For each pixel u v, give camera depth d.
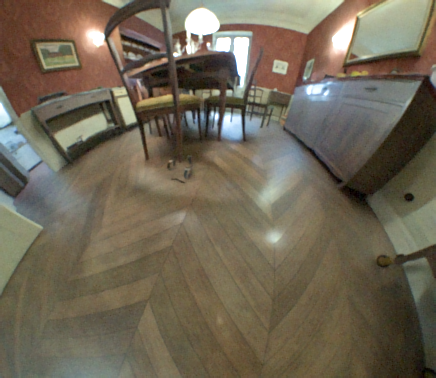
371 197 0.422
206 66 0.543
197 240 0.371
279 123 2.520
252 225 0.415
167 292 0.238
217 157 0.801
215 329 0.167
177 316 0.189
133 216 0.425
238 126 1.604
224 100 0.729
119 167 0.723
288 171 0.708
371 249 0.215
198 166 0.709
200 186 0.574
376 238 0.240
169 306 0.208
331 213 0.426
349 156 0.470
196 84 1.049
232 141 1.062
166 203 0.488
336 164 0.607
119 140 1.286
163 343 0.125
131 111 1.565
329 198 0.511
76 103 0.634
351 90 0.321
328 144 0.704
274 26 0.907
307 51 0.999
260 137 1.244
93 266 0.239
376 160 0.273
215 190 0.555
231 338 0.145
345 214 0.408
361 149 0.359
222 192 0.546
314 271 0.249
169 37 0.210
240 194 0.537
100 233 0.341
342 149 0.537
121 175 0.645
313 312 0.151
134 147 1.005
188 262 0.313
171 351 0.111
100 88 0.850
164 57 0.284
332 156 0.655
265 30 1.061
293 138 1.456
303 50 1.096
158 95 2.015
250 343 0.129
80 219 0.368
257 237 0.376
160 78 0.646
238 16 0.898
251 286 0.254
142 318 0.167
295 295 0.208
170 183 0.588
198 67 0.585
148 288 0.237
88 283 0.190
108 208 0.442
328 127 0.680
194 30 0.587
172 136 1.183
